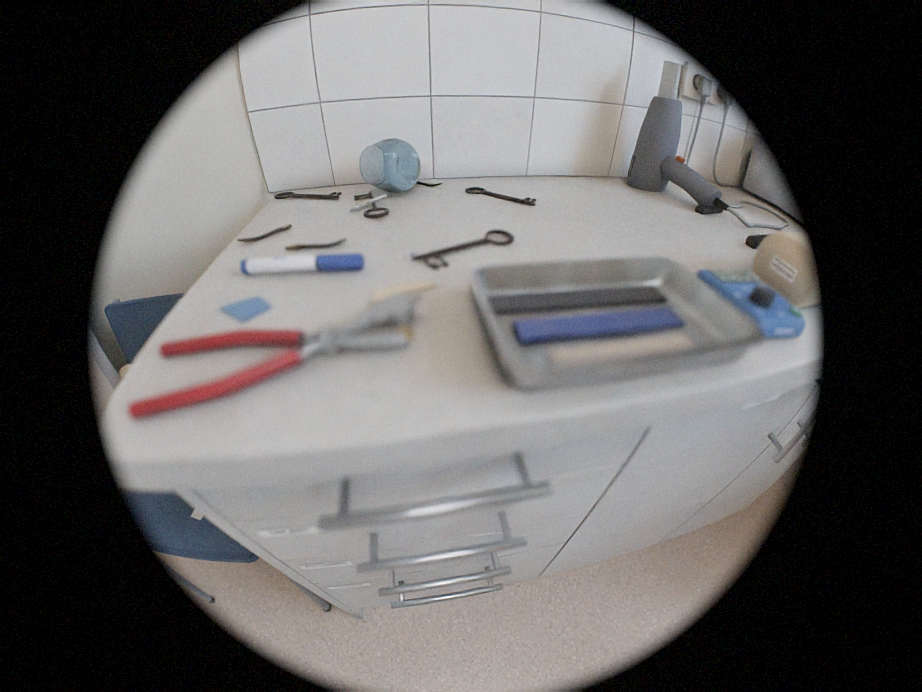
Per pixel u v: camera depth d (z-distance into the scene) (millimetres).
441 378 220
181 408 197
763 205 621
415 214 476
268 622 735
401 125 569
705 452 403
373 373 224
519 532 458
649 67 548
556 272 293
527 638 734
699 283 267
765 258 311
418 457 202
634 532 615
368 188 595
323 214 484
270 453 176
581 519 474
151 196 550
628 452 346
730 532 894
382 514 252
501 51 512
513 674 667
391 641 729
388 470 206
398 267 346
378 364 231
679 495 510
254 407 200
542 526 459
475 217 465
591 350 232
